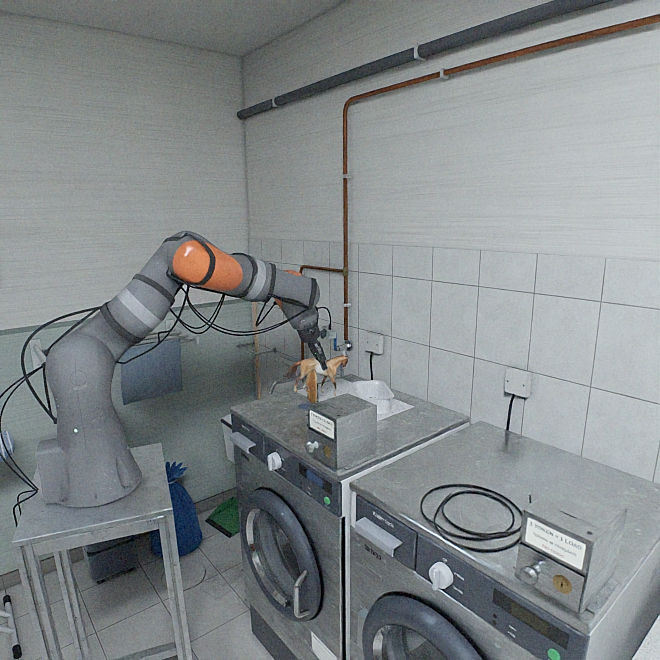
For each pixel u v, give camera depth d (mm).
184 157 2404
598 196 1250
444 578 972
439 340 1748
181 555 2425
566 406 1405
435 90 1597
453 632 983
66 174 2075
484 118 1473
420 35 1605
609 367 1290
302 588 1420
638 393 1239
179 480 2704
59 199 2075
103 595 2167
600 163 1231
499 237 1502
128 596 2166
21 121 1926
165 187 2370
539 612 828
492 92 1437
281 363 2620
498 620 904
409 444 1425
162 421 2578
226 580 2280
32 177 1992
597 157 1235
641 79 1121
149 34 2141
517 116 1389
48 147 2010
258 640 1937
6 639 1897
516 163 1417
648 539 964
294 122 2231
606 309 1273
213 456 2823
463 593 966
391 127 1775
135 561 2317
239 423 1672
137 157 2257
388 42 1719
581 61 1222
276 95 2309
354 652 1335
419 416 1620
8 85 1871
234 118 2538
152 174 2318
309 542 1450
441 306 1717
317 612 1481
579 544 765
